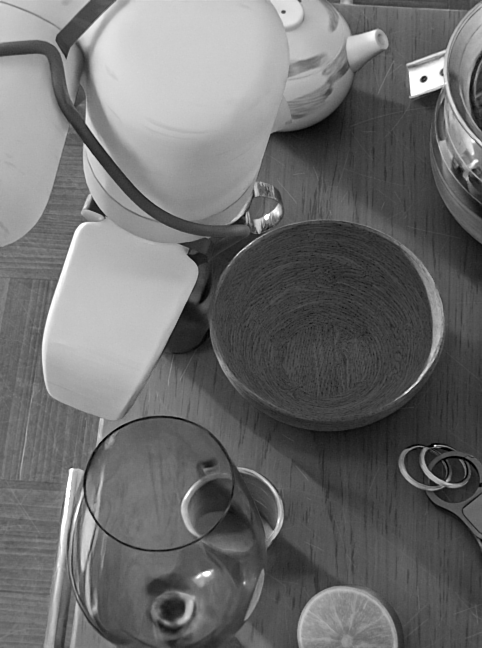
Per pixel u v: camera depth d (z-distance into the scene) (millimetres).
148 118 651
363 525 915
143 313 781
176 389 955
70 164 2012
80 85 755
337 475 929
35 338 1897
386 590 897
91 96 681
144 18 654
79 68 677
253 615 890
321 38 990
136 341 778
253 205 1016
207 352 967
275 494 875
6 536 1782
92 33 662
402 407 949
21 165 645
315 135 1040
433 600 894
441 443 938
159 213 719
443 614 890
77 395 812
